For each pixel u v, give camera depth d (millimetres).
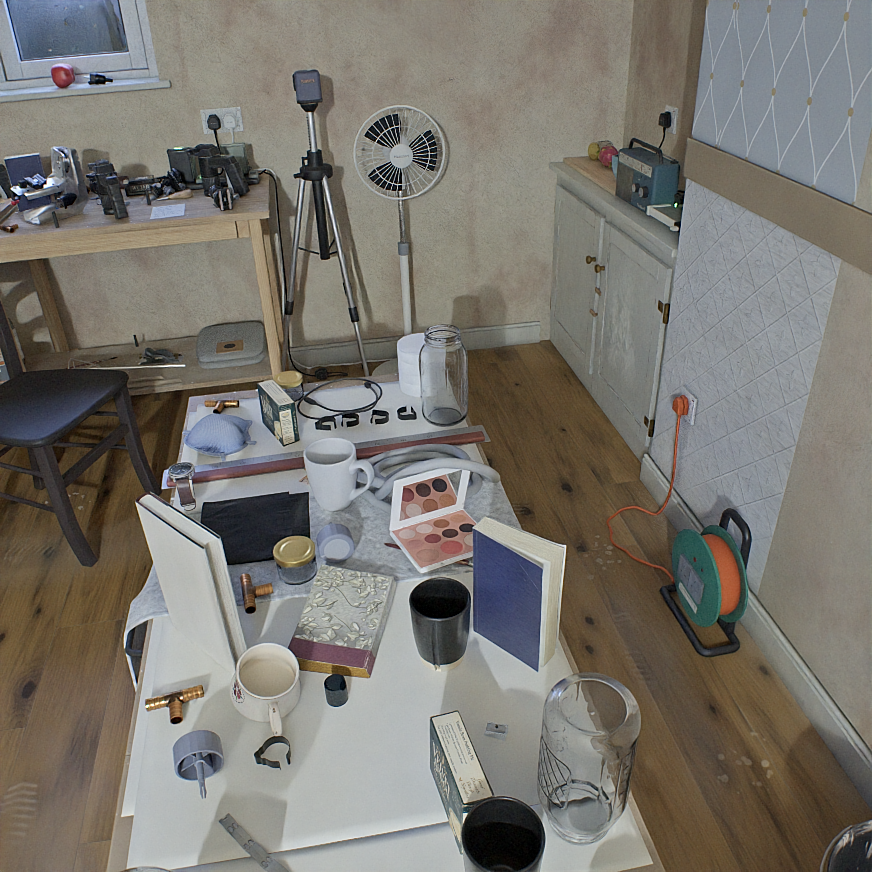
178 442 2885
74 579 2247
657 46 2714
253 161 2910
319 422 1504
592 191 2704
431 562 1123
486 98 2941
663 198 2375
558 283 3263
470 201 3141
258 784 847
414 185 3067
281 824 806
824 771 1628
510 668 978
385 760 869
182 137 2820
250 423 1507
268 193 2602
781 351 1720
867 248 1387
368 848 781
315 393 1622
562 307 3251
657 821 1552
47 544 2391
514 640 978
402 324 3372
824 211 1492
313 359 3362
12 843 1547
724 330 1956
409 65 2831
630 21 2882
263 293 2569
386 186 3050
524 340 3498
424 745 885
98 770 1696
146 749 889
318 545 1137
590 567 2220
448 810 787
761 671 1871
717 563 1851
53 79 2640
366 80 2832
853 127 1393
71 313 3084
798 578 1759
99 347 3068
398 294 3296
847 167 1425
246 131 2850
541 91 2963
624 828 788
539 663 977
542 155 3094
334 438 1266
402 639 1027
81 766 1705
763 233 1729
